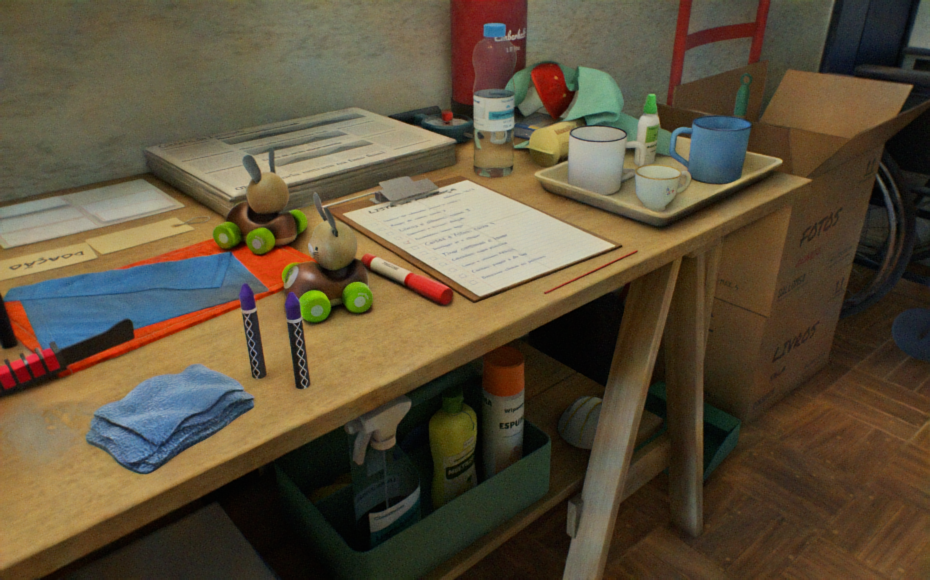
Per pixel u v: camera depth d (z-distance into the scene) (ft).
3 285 2.707
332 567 3.434
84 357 2.230
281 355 2.288
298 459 3.811
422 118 4.447
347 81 4.517
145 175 3.750
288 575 3.513
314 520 3.441
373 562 3.217
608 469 3.865
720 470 5.392
